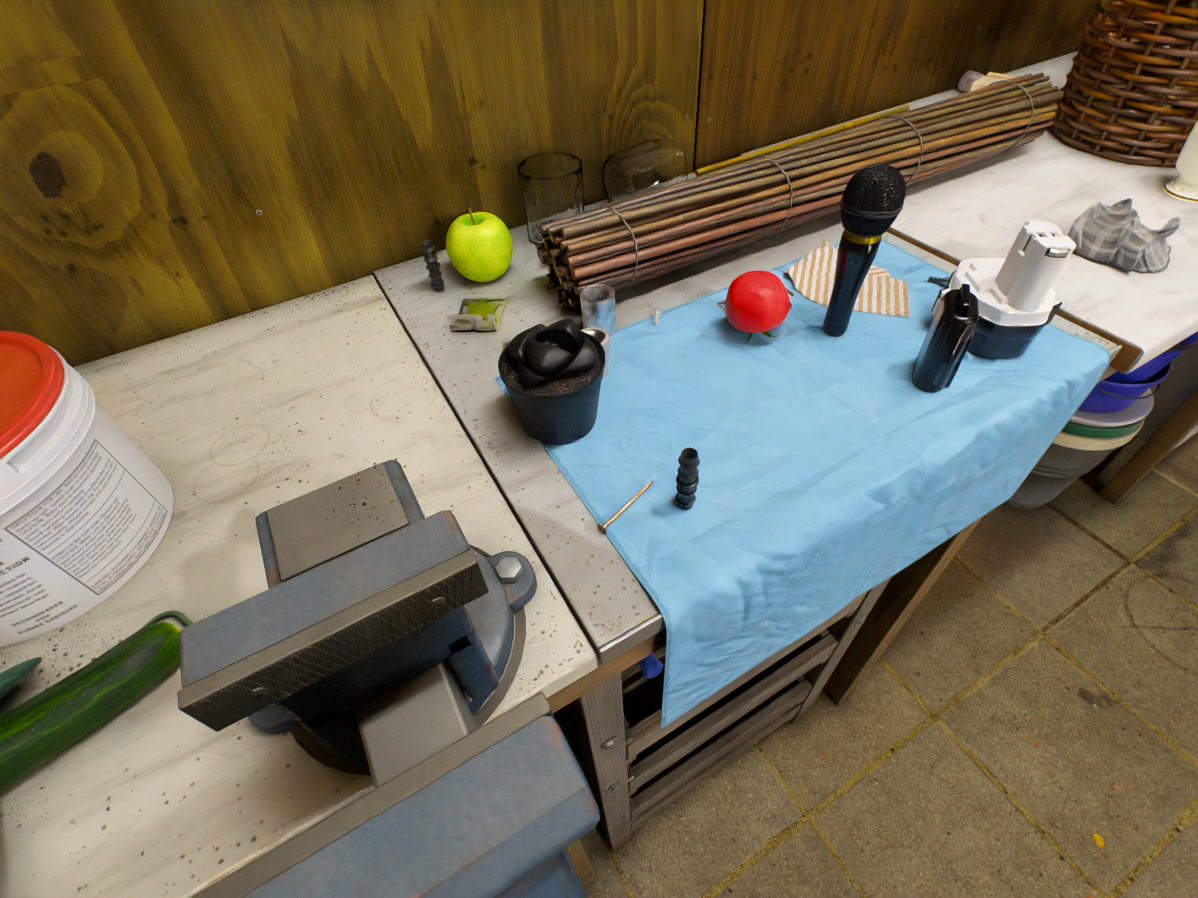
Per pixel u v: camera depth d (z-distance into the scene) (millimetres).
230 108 569
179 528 475
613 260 606
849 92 952
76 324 615
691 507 456
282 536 333
